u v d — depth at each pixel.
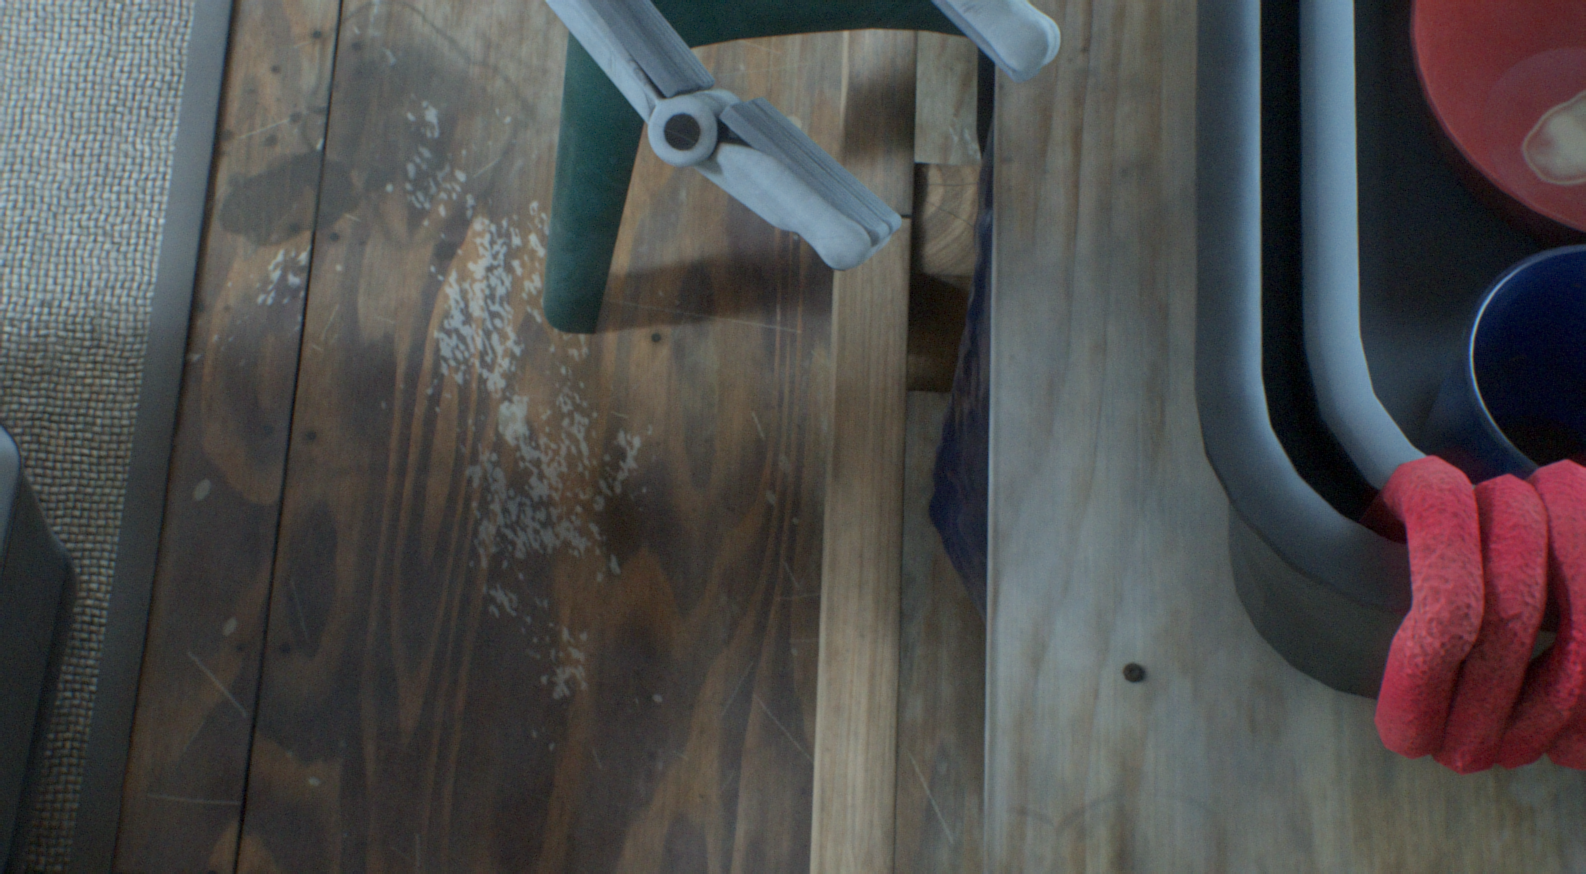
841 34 2.137
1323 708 0.989
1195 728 0.984
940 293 1.894
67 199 2.047
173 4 2.115
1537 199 1.059
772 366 2.024
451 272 2.043
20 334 2.003
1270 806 0.974
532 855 1.874
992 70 2.065
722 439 2.000
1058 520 1.013
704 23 1.730
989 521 1.023
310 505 1.966
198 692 1.909
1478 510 0.816
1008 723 0.982
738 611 1.948
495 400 2.004
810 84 2.118
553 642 1.934
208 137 2.072
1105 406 1.032
